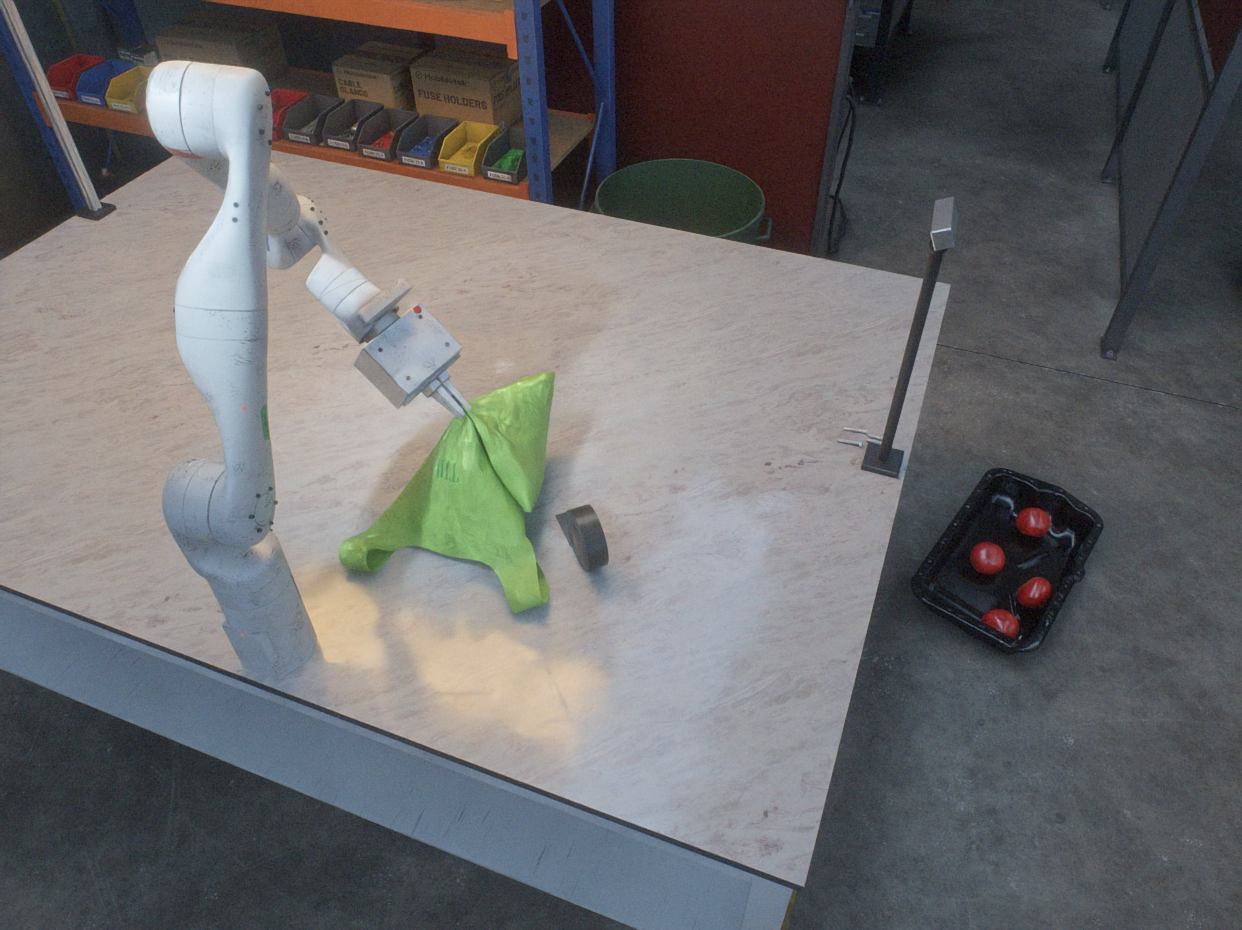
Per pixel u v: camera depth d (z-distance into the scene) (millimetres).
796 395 1634
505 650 1241
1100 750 1945
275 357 1703
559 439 1546
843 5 2528
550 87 3001
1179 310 3134
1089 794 1874
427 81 2609
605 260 1954
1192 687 2058
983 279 3263
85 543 1372
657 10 2716
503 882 1739
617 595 1310
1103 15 5301
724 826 1067
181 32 2812
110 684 1773
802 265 1945
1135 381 2851
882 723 1989
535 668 1221
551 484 1469
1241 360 2933
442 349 1266
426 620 1276
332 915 1693
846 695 1194
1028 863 1772
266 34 2861
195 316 942
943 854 1784
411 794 1618
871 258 3358
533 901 1715
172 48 2821
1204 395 2804
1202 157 2486
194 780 1882
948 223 1174
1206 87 2504
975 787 1884
